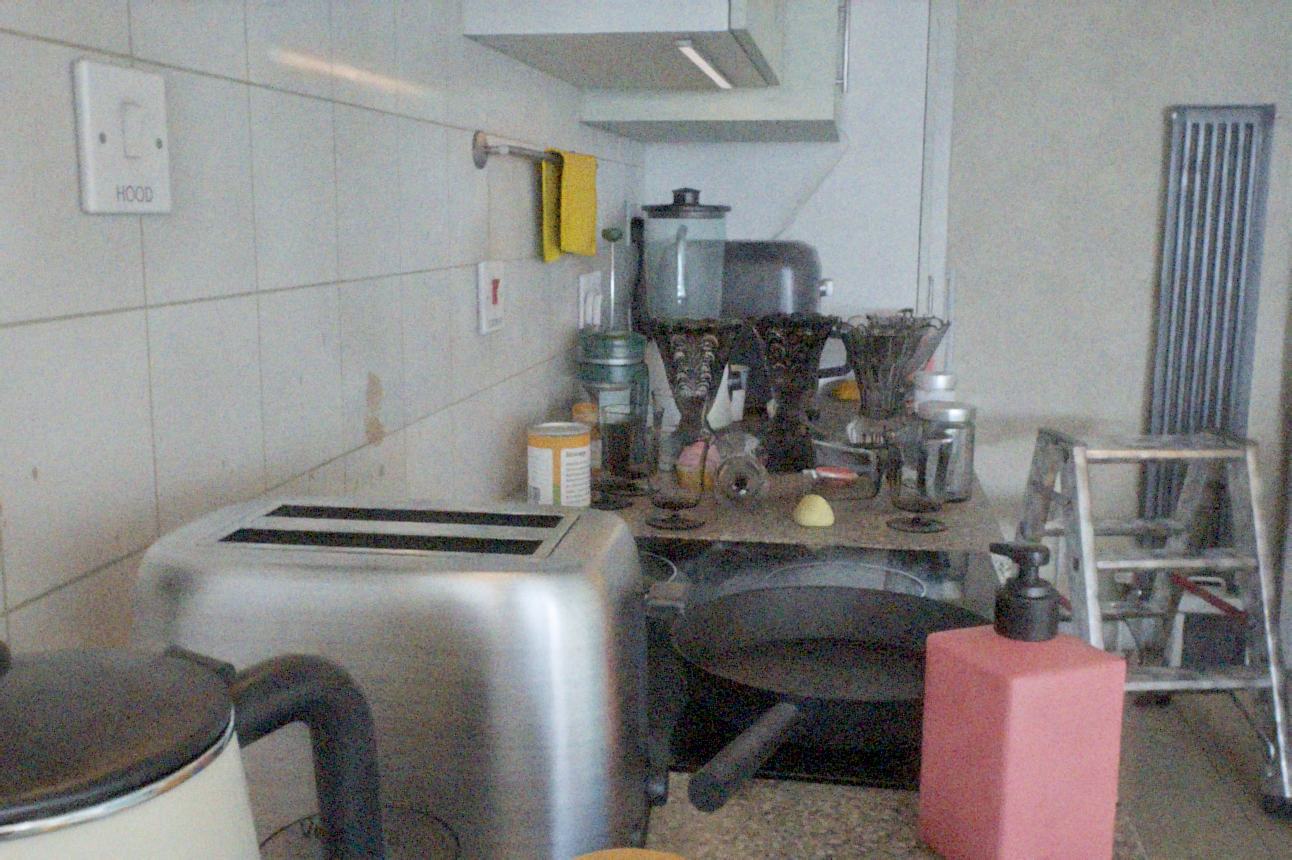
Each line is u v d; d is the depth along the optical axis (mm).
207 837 349
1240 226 3452
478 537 671
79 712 350
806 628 1079
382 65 1163
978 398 3706
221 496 893
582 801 622
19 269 670
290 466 1001
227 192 887
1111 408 3649
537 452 1474
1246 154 3420
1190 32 3455
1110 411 3651
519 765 614
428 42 1283
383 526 689
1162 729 3161
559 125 1847
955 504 1601
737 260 2267
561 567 617
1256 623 2756
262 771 629
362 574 614
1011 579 699
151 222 793
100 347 744
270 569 620
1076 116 3537
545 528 688
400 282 1228
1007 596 687
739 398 2225
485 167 1491
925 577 1278
